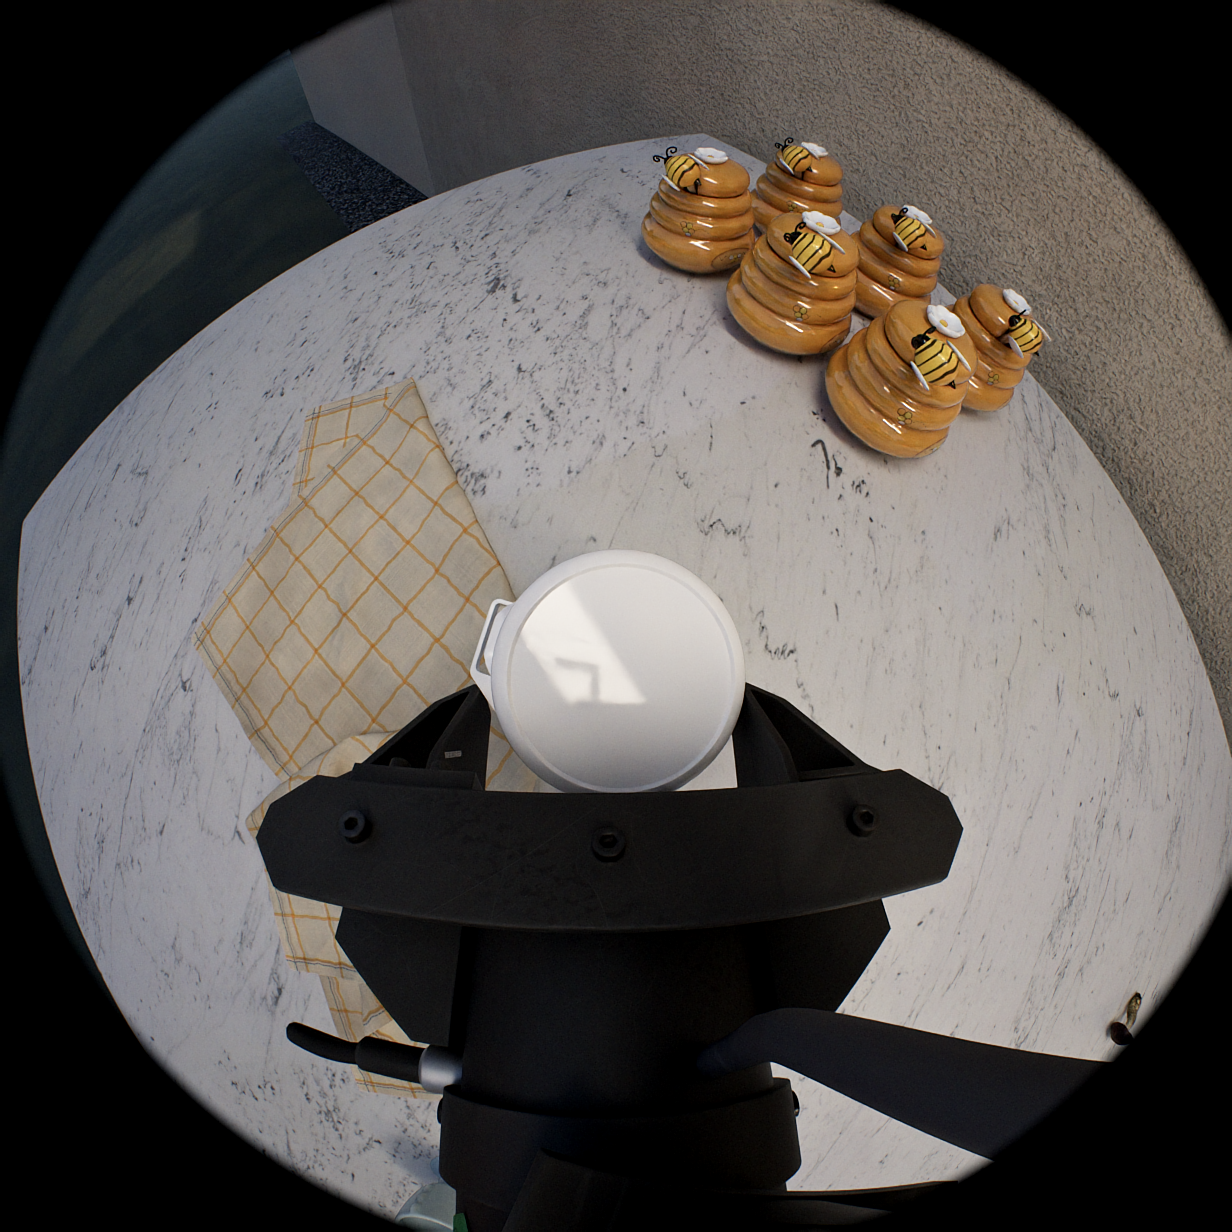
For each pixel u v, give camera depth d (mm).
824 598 290
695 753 118
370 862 52
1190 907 218
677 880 54
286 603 268
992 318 257
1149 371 273
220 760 238
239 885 215
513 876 53
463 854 55
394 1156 160
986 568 306
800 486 312
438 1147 169
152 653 252
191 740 239
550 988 53
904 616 290
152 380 329
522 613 113
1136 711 280
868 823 58
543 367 330
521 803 62
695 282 369
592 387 326
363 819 55
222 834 224
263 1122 149
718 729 119
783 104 404
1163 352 244
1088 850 245
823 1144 179
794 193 328
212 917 204
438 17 587
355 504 290
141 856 206
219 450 302
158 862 208
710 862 56
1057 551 317
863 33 235
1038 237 296
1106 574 317
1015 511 324
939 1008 214
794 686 274
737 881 53
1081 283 288
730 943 65
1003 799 258
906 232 253
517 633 113
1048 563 313
